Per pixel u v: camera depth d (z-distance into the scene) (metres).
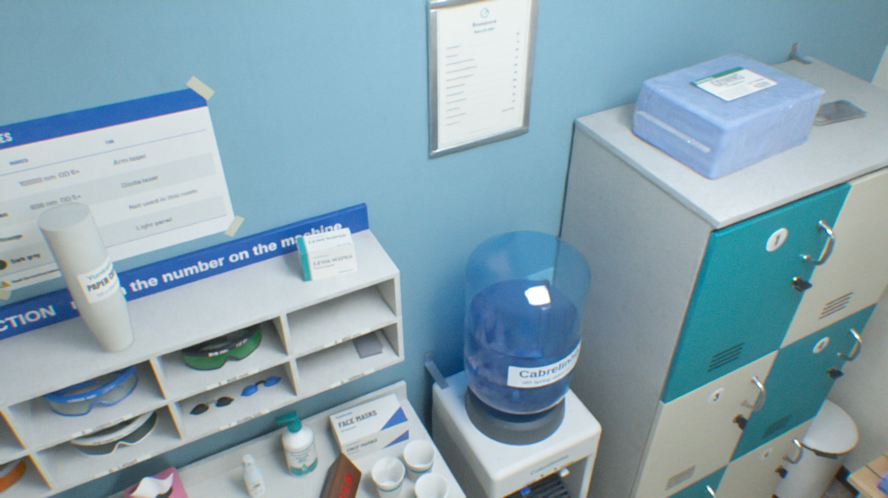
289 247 1.400
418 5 1.247
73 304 1.244
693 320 1.432
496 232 1.689
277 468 1.679
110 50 1.049
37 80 1.025
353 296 1.491
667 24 1.563
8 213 1.113
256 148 1.256
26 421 1.199
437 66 1.323
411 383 1.871
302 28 1.170
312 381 1.466
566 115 1.576
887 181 1.490
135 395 1.279
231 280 1.344
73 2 0.990
